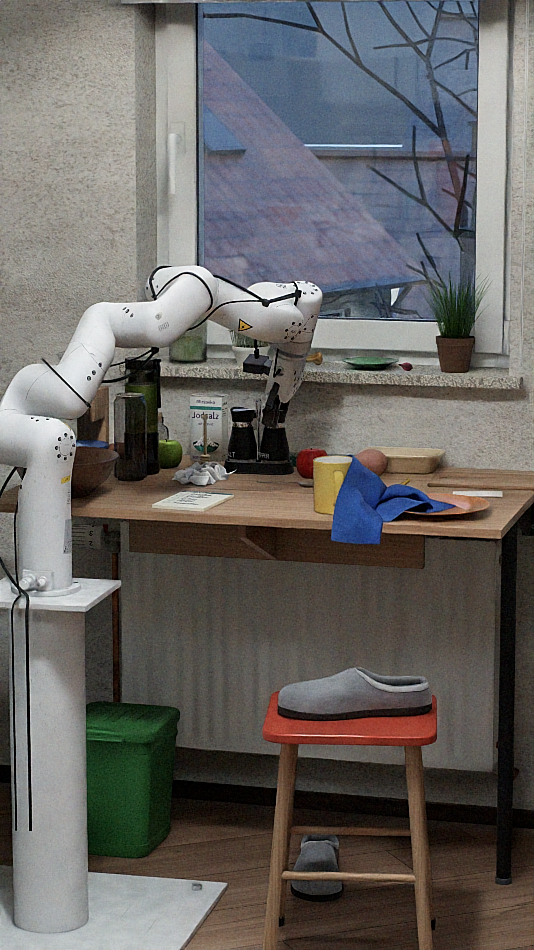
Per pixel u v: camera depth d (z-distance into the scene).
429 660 4.747
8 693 5.149
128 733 4.605
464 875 4.574
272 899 4.007
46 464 4.097
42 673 4.144
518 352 4.714
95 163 4.895
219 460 4.852
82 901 4.254
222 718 4.898
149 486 4.561
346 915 4.354
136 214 4.892
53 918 4.222
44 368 4.189
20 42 4.897
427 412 4.786
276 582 4.810
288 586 4.805
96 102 4.873
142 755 4.613
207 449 4.855
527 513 4.713
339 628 4.790
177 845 4.755
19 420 4.143
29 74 4.903
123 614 4.915
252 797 5.017
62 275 4.956
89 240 4.927
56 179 4.925
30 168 4.937
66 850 4.209
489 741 4.745
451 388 4.764
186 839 4.790
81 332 4.192
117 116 4.865
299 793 4.986
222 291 4.377
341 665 4.805
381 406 4.811
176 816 4.940
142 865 4.631
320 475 4.276
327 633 4.804
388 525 4.201
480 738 4.745
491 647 4.711
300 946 4.198
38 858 4.203
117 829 4.662
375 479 4.308
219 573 4.847
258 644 4.843
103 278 4.932
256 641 4.845
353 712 4.035
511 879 4.527
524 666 4.817
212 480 4.587
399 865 4.632
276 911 4.010
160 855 4.691
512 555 4.413
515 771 4.835
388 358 4.884
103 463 4.410
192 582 4.867
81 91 4.878
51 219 4.942
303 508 4.341
